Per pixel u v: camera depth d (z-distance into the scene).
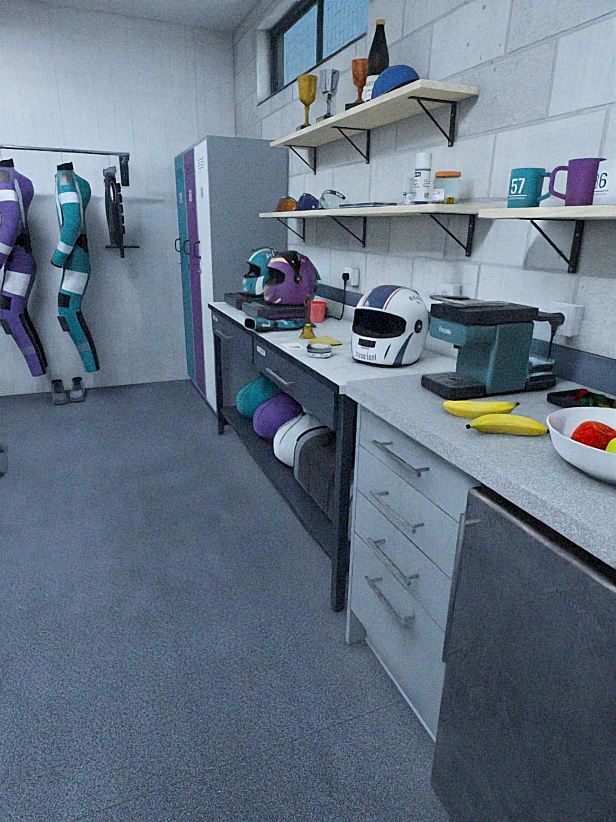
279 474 2.499
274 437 2.601
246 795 1.268
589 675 0.777
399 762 1.352
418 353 1.824
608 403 1.256
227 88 4.079
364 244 2.450
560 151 1.421
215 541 2.284
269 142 3.146
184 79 3.950
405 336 1.735
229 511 2.525
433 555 1.200
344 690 1.560
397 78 1.798
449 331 1.259
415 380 1.449
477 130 1.702
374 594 1.506
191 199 3.602
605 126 1.297
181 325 4.511
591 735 0.786
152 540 2.283
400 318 1.730
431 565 1.212
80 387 4.104
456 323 1.240
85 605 1.889
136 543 2.260
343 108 2.510
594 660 0.765
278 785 1.292
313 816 1.225
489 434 1.076
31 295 4.009
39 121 3.693
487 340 1.246
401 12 2.006
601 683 0.758
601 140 1.309
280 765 1.340
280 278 2.778
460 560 0.981
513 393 1.348
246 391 3.155
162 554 2.188
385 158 2.222
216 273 3.267
